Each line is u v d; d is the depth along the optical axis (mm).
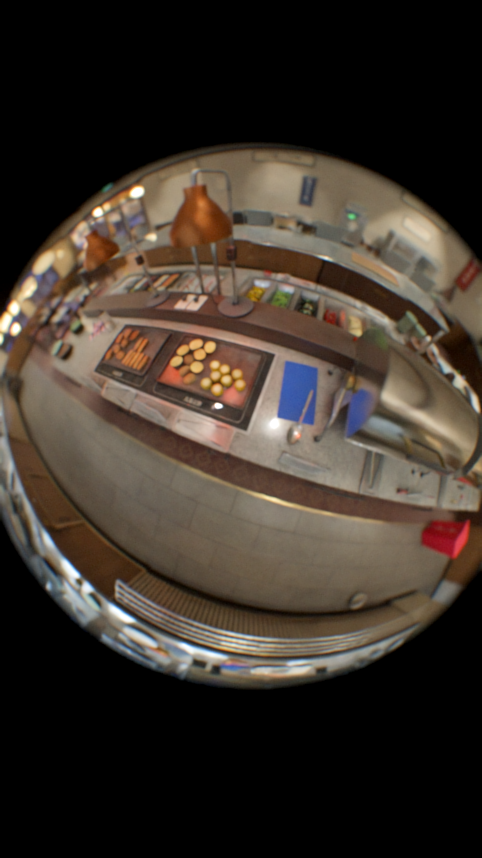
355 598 927
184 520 1287
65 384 1659
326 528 1290
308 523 1308
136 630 289
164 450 1465
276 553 1220
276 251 1831
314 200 1047
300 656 326
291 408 707
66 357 775
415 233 705
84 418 1517
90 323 903
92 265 281
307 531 1285
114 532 1167
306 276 2106
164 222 1689
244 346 790
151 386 721
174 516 1292
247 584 1108
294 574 1146
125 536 1172
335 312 1019
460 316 1279
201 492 1372
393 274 456
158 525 1251
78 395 1606
